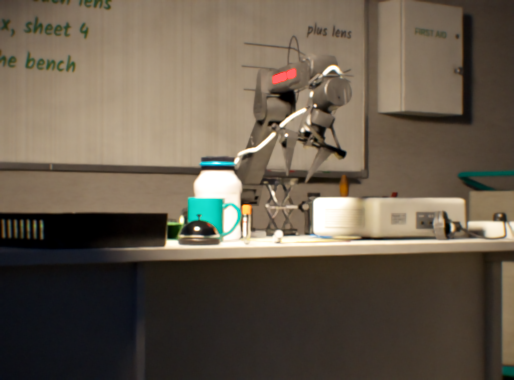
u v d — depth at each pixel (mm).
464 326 3208
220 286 2723
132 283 2461
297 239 3026
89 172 4604
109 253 2378
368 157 5485
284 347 2834
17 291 2304
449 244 2964
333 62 2867
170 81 4813
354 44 5417
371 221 3007
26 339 2315
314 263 2893
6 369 2289
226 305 2733
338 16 5360
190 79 4872
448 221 3086
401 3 5433
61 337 2361
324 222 3120
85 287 2394
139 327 2455
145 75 4742
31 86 4440
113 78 4653
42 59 4468
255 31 5076
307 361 2877
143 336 2461
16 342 2302
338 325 2937
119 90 4669
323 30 5304
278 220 5163
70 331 2373
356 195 5438
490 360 3245
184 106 4853
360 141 5433
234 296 2747
